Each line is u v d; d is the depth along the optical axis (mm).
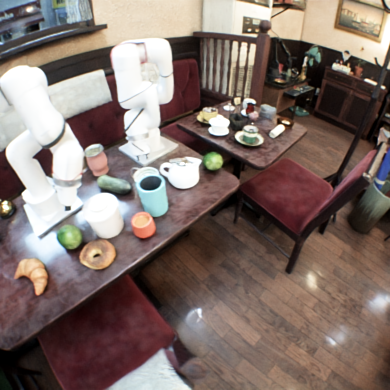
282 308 992
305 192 1077
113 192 736
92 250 535
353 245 1261
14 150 457
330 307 966
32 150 511
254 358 808
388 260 1139
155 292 1063
